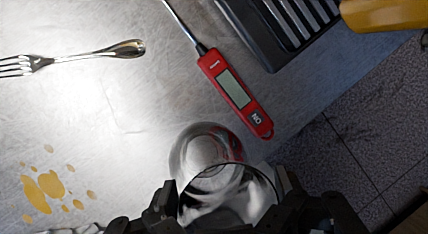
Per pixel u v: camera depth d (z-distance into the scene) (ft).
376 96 4.534
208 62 1.071
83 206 1.148
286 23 0.978
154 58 1.095
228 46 1.127
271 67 1.053
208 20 1.100
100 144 1.119
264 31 1.025
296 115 1.215
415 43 4.480
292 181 0.691
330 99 1.225
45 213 1.131
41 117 1.072
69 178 1.124
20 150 1.081
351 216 0.524
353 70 1.218
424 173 4.899
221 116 1.170
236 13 1.001
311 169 4.583
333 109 4.466
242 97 1.108
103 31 1.054
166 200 0.670
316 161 4.572
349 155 4.638
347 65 1.211
